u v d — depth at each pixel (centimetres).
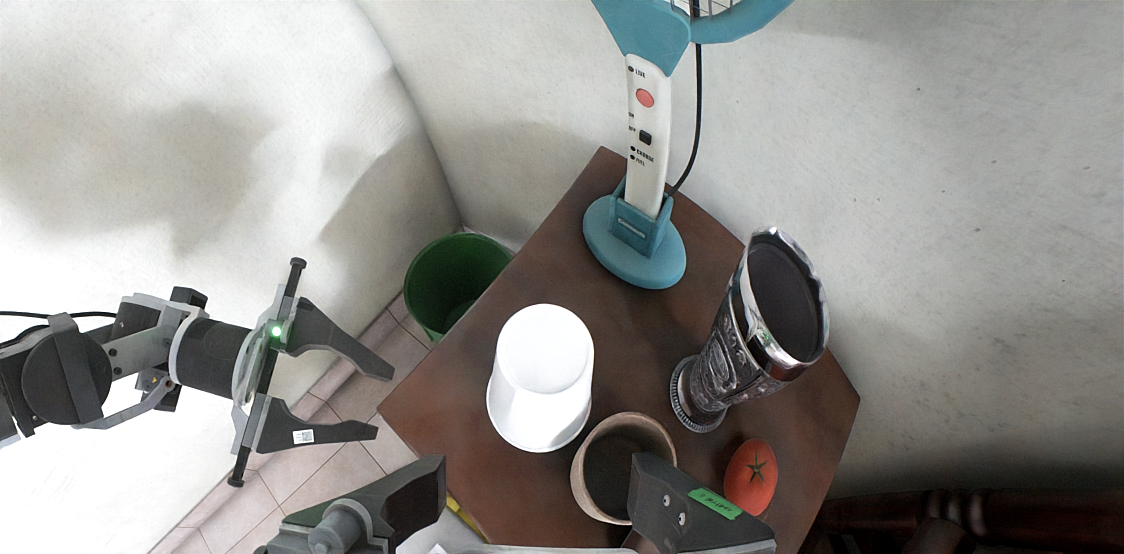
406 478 15.9
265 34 44.4
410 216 82.5
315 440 27.6
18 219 47.4
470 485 34.2
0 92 35.3
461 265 83.6
